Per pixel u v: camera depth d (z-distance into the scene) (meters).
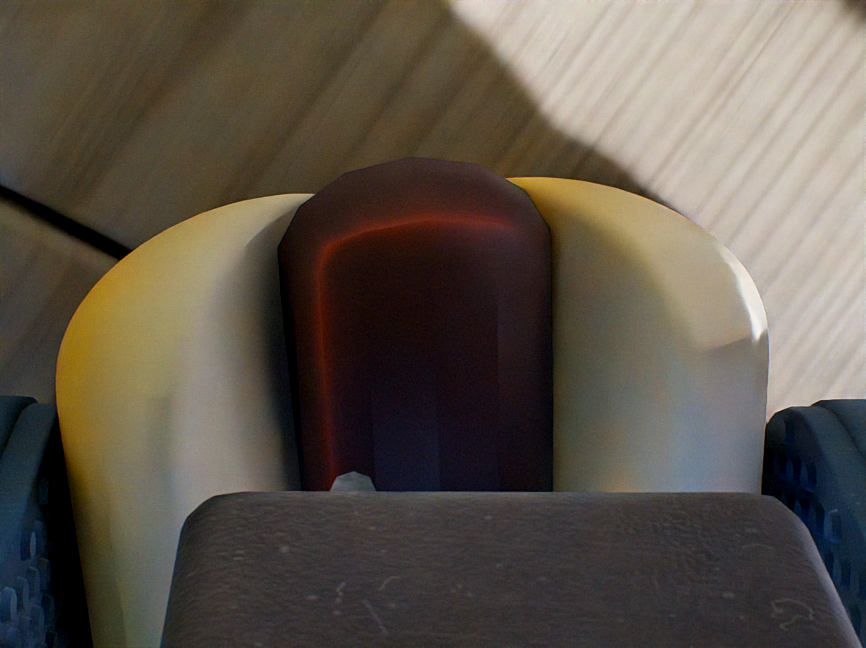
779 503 0.084
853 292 0.183
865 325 0.184
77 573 0.153
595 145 0.175
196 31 0.166
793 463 0.149
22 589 0.128
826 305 0.183
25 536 0.130
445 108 0.172
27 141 0.168
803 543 0.081
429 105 0.171
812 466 0.145
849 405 0.150
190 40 0.167
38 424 0.144
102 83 0.167
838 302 0.183
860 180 0.179
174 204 0.171
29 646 0.130
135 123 0.168
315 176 0.172
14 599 0.124
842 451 0.143
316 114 0.170
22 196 0.172
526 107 0.173
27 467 0.137
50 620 0.139
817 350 0.184
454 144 0.173
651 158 0.176
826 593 0.077
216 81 0.168
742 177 0.178
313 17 0.167
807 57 0.175
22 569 0.131
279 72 0.169
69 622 0.150
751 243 0.180
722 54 0.173
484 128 0.173
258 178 0.171
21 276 0.172
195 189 0.171
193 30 0.166
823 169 0.178
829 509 0.140
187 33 0.166
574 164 0.175
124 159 0.169
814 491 0.145
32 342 0.174
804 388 0.186
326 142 0.171
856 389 0.186
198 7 0.166
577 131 0.174
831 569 0.139
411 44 0.169
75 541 0.152
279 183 0.172
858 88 0.176
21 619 0.130
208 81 0.168
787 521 0.082
